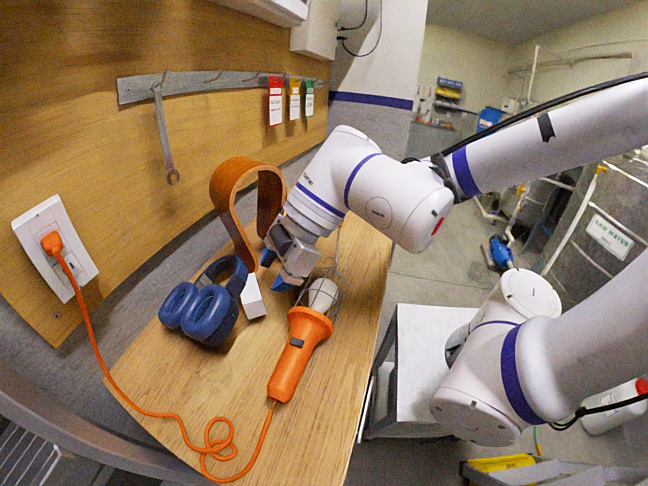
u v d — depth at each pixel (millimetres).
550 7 1314
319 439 203
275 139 652
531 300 335
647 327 73
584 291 756
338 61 937
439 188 256
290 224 337
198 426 174
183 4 207
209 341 245
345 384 282
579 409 123
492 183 292
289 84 634
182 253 381
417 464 581
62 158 118
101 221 190
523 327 222
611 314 114
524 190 1534
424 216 240
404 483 503
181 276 380
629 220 544
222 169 352
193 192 379
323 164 322
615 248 611
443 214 268
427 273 1724
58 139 107
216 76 315
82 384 115
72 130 123
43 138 86
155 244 298
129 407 147
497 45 3123
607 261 649
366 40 863
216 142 413
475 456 575
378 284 476
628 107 123
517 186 1943
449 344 505
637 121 118
